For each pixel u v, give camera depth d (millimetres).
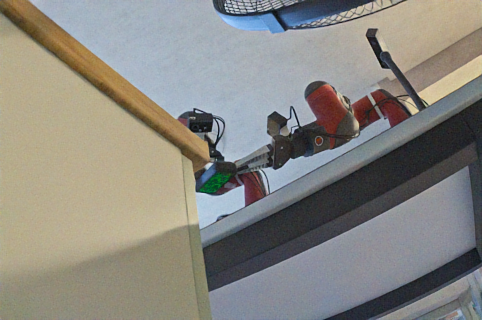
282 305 733
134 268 244
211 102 2782
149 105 356
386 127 3311
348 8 313
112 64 2379
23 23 247
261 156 946
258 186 1421
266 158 982
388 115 1302
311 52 2583
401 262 685
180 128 388
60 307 176
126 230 257
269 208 453
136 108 337
